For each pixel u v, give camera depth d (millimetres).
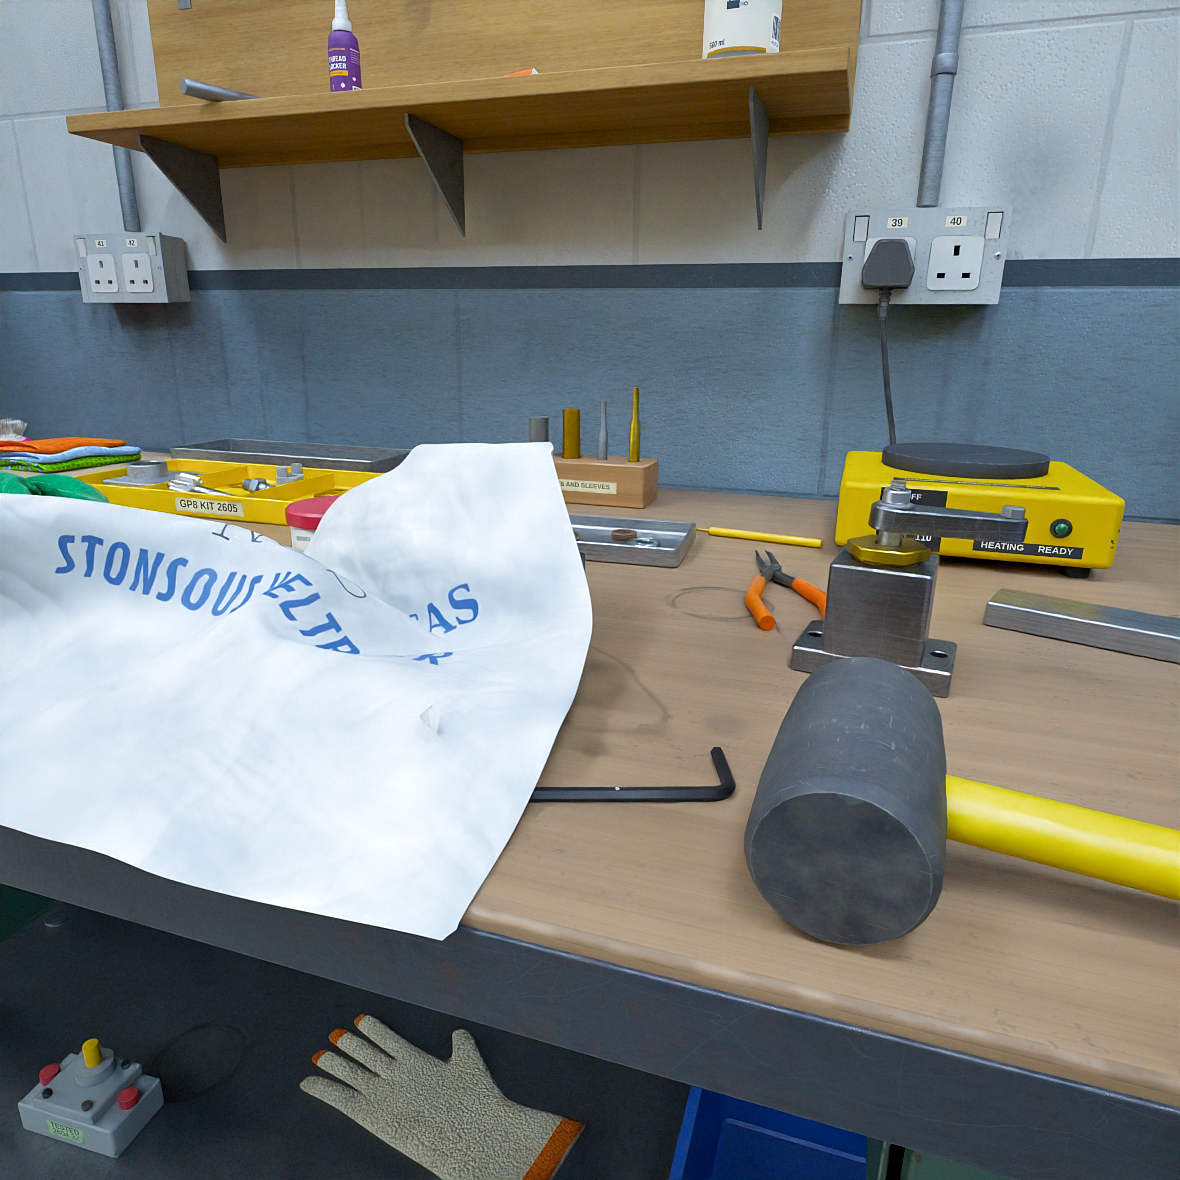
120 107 1043
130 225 1080
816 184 832
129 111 875
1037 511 604
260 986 1099
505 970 252
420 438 1055
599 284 929
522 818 301
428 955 261
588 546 641
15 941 1173
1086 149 754
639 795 311
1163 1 708
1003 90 761
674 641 478
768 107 766
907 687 287
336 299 1038
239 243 1060
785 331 880
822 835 229
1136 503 820
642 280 912
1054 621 487
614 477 843
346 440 1091
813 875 234
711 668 440
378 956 268
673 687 415
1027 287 798
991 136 774
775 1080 231
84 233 1133
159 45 994
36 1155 870
